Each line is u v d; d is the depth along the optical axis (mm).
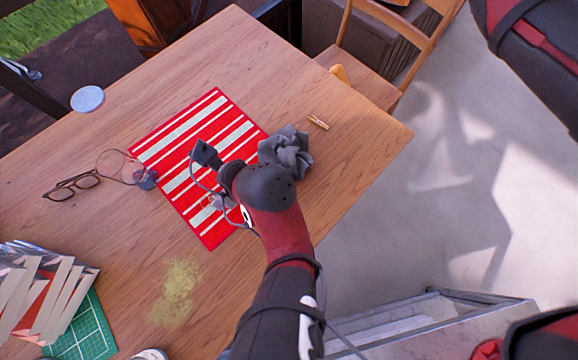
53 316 491
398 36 1085
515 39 264
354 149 698
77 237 616
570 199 1393
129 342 537
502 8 280
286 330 245
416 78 1697
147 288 575
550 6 244
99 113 745
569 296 1221
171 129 721
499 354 645
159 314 556
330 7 1208
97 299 565
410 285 1241
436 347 662
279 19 1435
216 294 570
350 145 703
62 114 901
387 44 1132
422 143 1521
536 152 1496
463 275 1257
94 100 650
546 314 181
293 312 272
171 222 628
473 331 675
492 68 1724
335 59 1164
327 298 1223
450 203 1388
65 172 678
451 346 663
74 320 551
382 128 722
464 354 657
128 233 619
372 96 1089
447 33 1843
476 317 687
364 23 1125
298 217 425
